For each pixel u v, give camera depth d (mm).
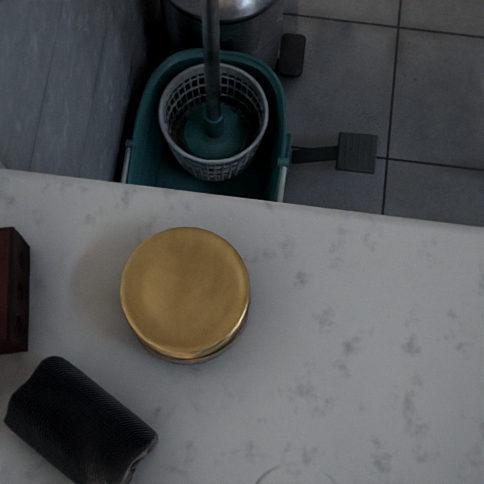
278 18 1608
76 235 630
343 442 594
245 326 614
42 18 957
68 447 538
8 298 563
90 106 1263
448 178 1787
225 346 589
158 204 637
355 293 622
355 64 1851
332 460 591
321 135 1807
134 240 629
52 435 540
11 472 585
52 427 540
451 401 603
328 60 1853
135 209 636
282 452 592
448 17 1885
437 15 1886
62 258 625
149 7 1692
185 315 565
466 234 635
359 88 1837
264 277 624
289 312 617
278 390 603
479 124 1820
